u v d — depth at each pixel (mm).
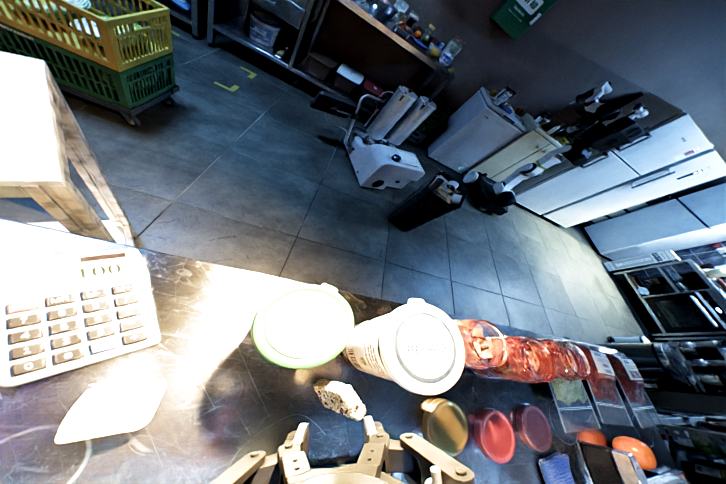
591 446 468
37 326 221
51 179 330
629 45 2210
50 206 374
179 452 232
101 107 1245
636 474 412
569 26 2125
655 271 3953
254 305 333
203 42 1958
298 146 1841
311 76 2144
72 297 239
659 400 1978
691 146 2425
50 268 243
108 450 213
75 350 224
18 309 219
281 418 283
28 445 196
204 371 272
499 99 2266
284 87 2185
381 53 2424
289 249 1334
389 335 258
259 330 255
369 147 1811
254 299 338
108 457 211
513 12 1987
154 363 256
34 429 201
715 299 2992
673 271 3455
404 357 254
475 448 378
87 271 255
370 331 298
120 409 217
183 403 251
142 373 248
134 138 1242
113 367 240
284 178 1597
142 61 1083
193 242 1113
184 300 298
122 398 221
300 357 261
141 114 1336
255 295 341
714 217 3244
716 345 2642
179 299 296
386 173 1807
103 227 503
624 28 2108
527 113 2627
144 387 234
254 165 1532
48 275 240
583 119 2864
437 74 2555
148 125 1321
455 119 2735
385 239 1758
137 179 1142
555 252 3264
